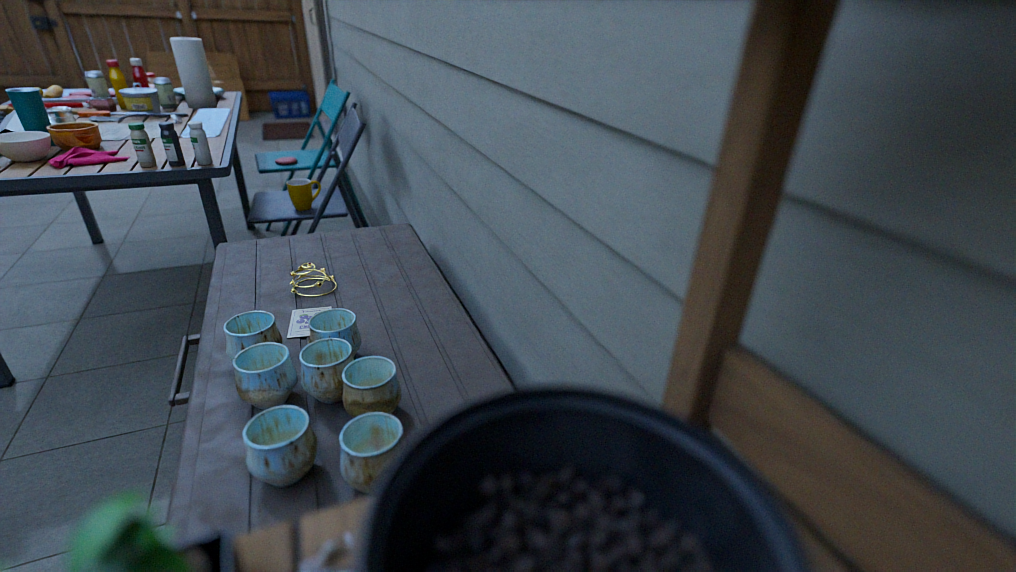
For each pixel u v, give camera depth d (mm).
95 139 1725
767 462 411
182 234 2923
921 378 371
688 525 330
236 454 810
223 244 1479
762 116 344
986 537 286
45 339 2025
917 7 344
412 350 1063
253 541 376
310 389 878
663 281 614
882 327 392
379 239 1543
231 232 2973
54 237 2825
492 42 987
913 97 350
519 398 351
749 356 425
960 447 354
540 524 347
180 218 3123
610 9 643
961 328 347
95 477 1471
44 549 1284
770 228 392
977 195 323
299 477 760
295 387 951
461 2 1121
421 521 312
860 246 401
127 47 5182
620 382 756
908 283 373
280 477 723
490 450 348
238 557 343
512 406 348
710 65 505
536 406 350
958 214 333
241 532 694
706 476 314
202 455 806
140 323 2141
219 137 1950
